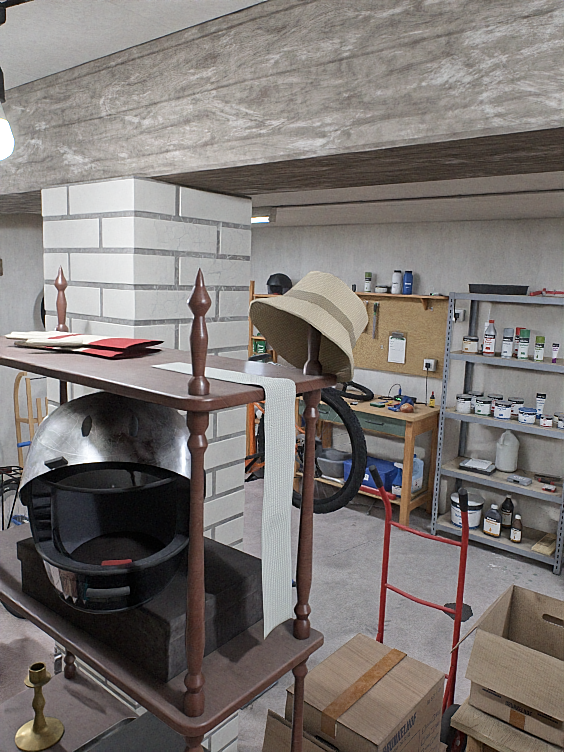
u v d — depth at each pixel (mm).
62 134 1410
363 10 885
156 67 1181
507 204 3476
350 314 782
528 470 4390
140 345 996
